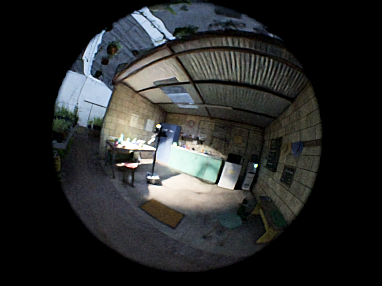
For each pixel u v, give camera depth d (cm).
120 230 45.0
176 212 120.8
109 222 46.4
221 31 49.2
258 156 263.7
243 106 206.8
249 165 250.6
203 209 141.3
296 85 49.5
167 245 49.1
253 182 246.8
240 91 158.3
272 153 167.3
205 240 63.1
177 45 88.4
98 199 70.0
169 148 371.8
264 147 239.3
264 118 210.2
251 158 275.5
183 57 115.0
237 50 58.6
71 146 129.9
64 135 41.6
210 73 139.3
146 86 234.0
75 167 84.3
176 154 347.0
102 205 65.3
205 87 189.3
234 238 58.7
